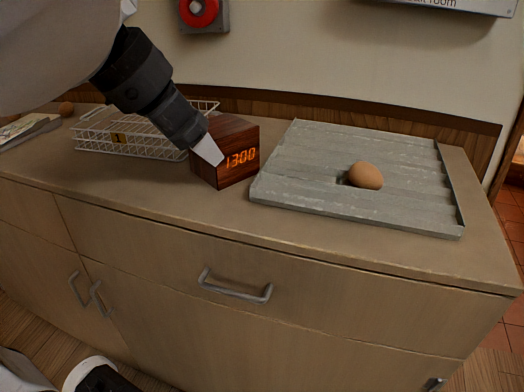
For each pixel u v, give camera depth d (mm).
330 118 709
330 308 435
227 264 457
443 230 379
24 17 79
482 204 450
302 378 580
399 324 408
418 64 580
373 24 571
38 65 99
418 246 379
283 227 418
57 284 775
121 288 626
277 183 486
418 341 415
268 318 500
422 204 424
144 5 702
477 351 993
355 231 408
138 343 775
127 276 586
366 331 438
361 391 542
